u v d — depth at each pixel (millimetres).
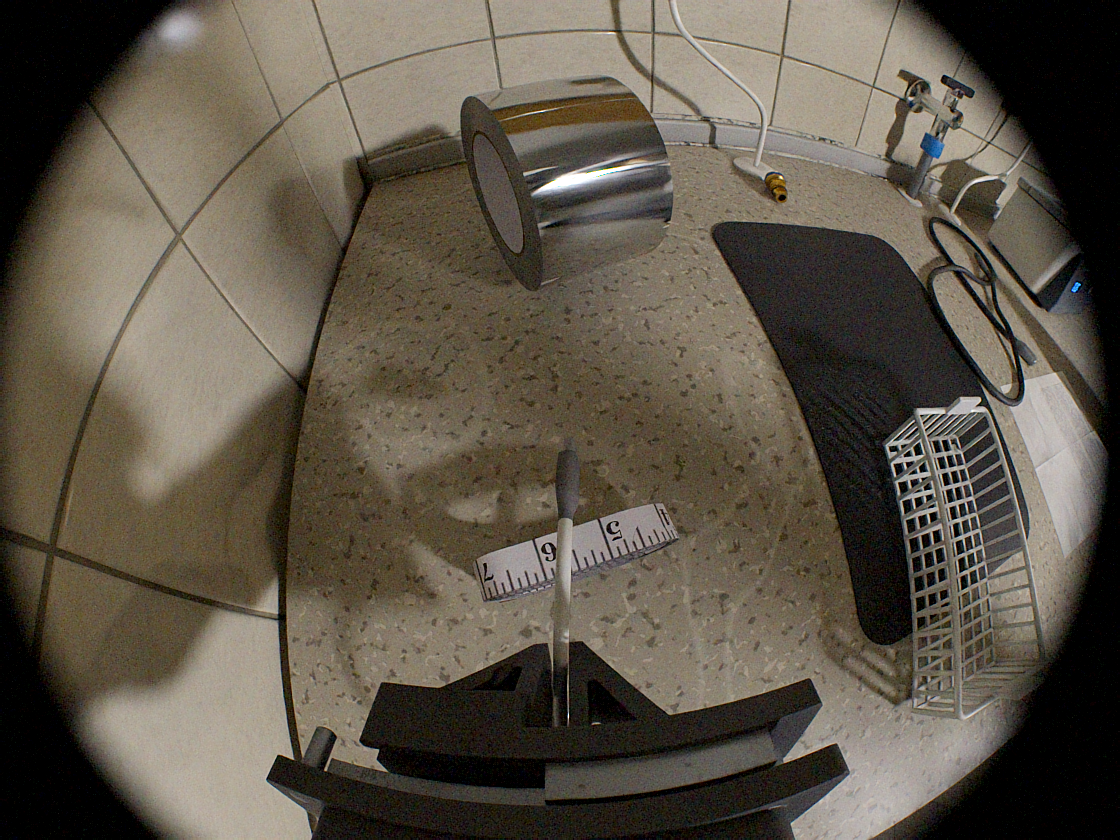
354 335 254
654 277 253
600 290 251
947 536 115
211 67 102
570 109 151
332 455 213
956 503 151
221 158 140
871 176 345
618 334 233
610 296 248
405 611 172
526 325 242
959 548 143
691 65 274
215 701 106
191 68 89
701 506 183
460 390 224
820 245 264
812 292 239
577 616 166
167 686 83
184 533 124
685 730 54
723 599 162
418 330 249
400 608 172
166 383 123
